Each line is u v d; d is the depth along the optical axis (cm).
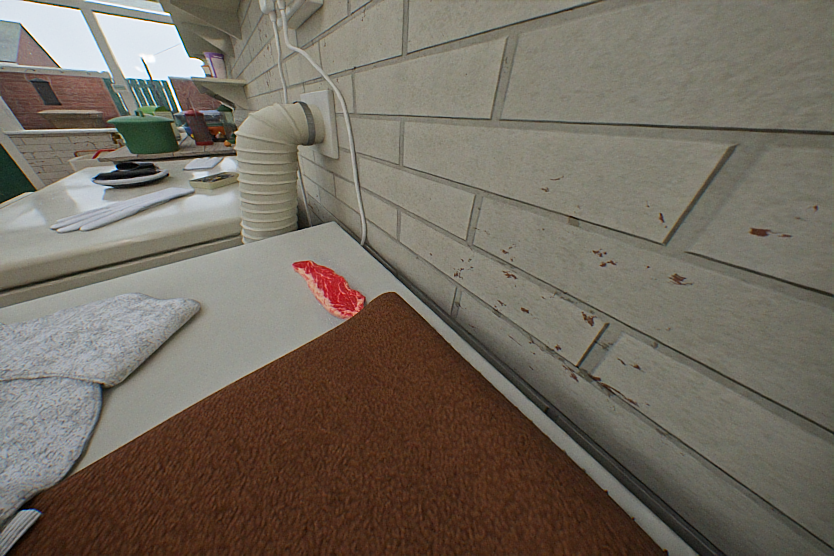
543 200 16.1
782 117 8.5
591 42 12.1
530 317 19.4
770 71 8.5
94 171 82.5
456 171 21.6
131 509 12.3
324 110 39.8
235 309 26.8
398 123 26.6
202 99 522.3
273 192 41.0
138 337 21.5
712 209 10.4
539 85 14.4
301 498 12.9
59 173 196.8
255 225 42.7
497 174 18.3
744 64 8.9
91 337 21.7
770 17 8.2
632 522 12.2
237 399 17.1
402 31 22.4
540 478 13.0
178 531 11.8
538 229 16.9
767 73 8.5
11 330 22.8
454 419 15.8
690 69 9.9
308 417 16.2
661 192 11.5
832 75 7.7
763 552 11.9
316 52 39.1
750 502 11.8
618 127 12.1
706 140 10.0
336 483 13.4
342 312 25.8
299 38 43.4
